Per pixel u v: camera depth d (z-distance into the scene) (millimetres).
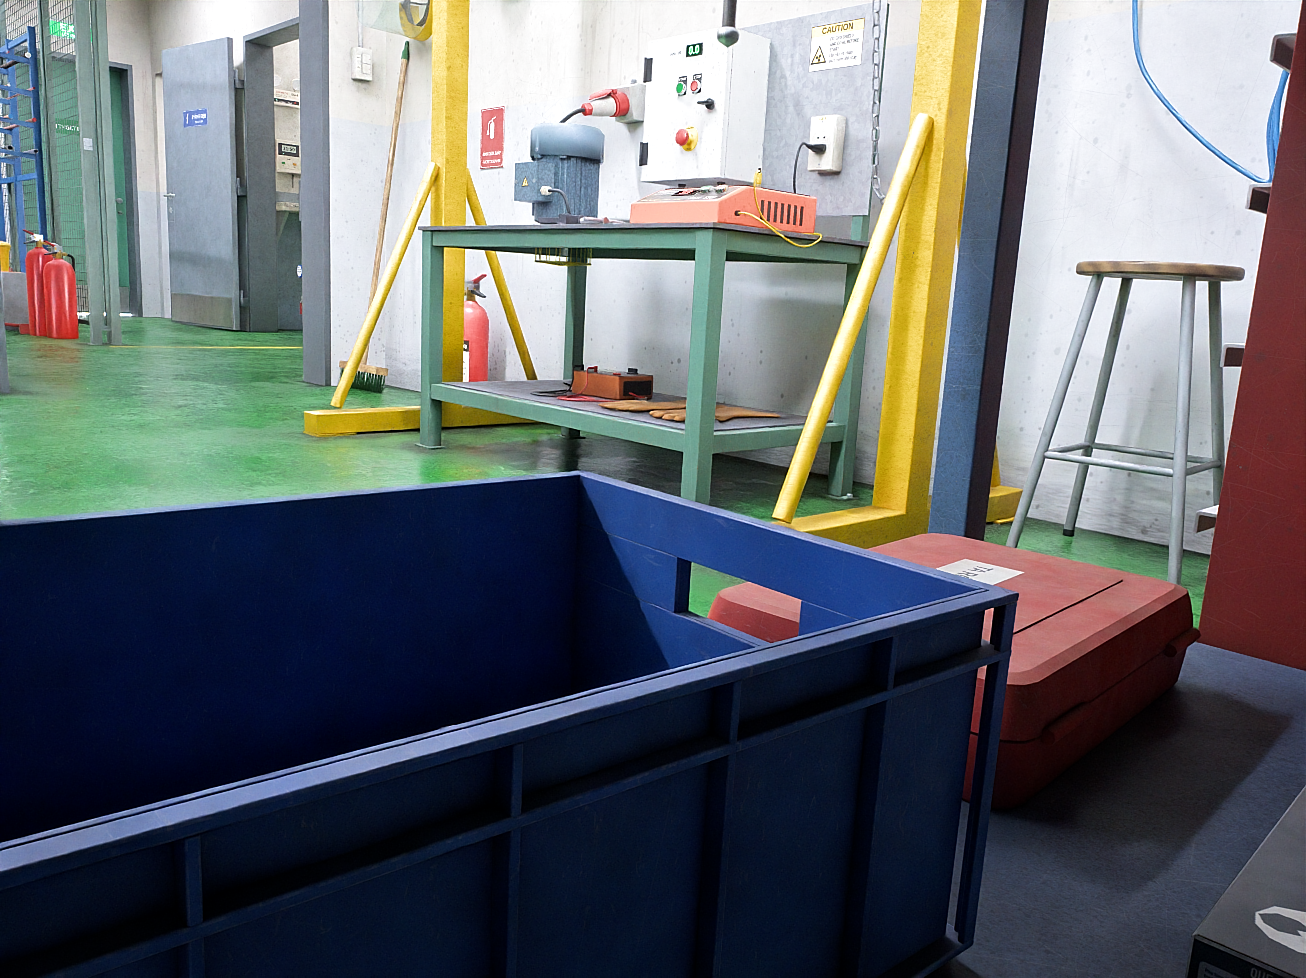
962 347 1032
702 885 330
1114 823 578
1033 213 2270
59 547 443
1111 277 1985
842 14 2323
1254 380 960
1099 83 2140
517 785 263
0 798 446
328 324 4232
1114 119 2125
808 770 357
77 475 2218
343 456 2634
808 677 348
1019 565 822
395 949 258
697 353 2037
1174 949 465
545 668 630
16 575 434
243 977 232
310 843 237
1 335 3447
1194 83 2008
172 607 478
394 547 547
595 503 609
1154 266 1742
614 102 3060
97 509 1925
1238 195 1971
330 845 240
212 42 7341
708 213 2084
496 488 583
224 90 7317
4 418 2941
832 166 2341
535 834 281
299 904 238
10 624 436
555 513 613
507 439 3079
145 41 8631
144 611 470
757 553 509
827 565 475
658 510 565
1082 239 2196
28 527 434
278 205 7918
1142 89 2080
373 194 4270
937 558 830
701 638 546
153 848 213
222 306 7677
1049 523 2281
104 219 5652
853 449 2430
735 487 2510
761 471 2763
